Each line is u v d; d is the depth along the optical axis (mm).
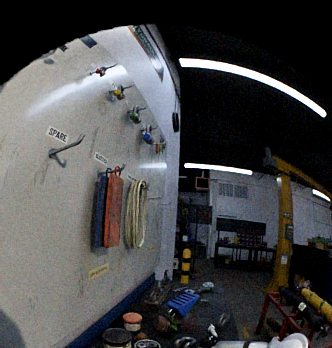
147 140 757
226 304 1048
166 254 2020
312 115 1268
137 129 728
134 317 729
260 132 3576
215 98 2741
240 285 4432
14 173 209
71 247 432
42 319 321
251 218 7954
